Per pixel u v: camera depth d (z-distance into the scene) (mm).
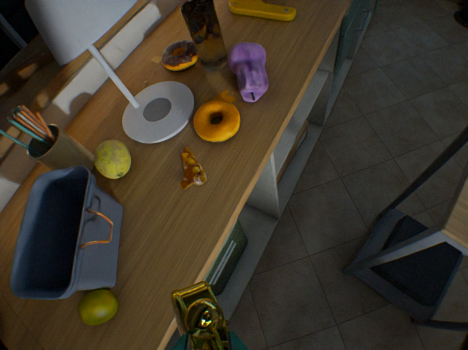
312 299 1136
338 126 1534
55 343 409
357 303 1089
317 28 662
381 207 1265
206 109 543
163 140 571
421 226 961
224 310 1090
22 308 451
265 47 663
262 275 1228
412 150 1370
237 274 1152
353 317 1065
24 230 378
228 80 630
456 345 893
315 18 684
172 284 428
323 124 1408
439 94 1500
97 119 659
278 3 750
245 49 540
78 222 486
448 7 1873
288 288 1179
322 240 1250
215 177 509
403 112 1492
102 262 418
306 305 1129
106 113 663
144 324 404
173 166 541
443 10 1862
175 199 504
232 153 528
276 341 1081
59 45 337
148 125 588
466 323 618
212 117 558
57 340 411
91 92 710
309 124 1453
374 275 1003
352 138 1478
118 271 456
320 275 1178
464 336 900
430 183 1266
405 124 1452
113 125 636
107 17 326
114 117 649
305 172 1436
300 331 1083
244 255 1186
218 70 655
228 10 781
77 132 653
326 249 1227
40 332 423
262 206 1176
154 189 524
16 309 452
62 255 431
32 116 450
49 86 537
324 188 1372
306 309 1121
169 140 577
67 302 444
